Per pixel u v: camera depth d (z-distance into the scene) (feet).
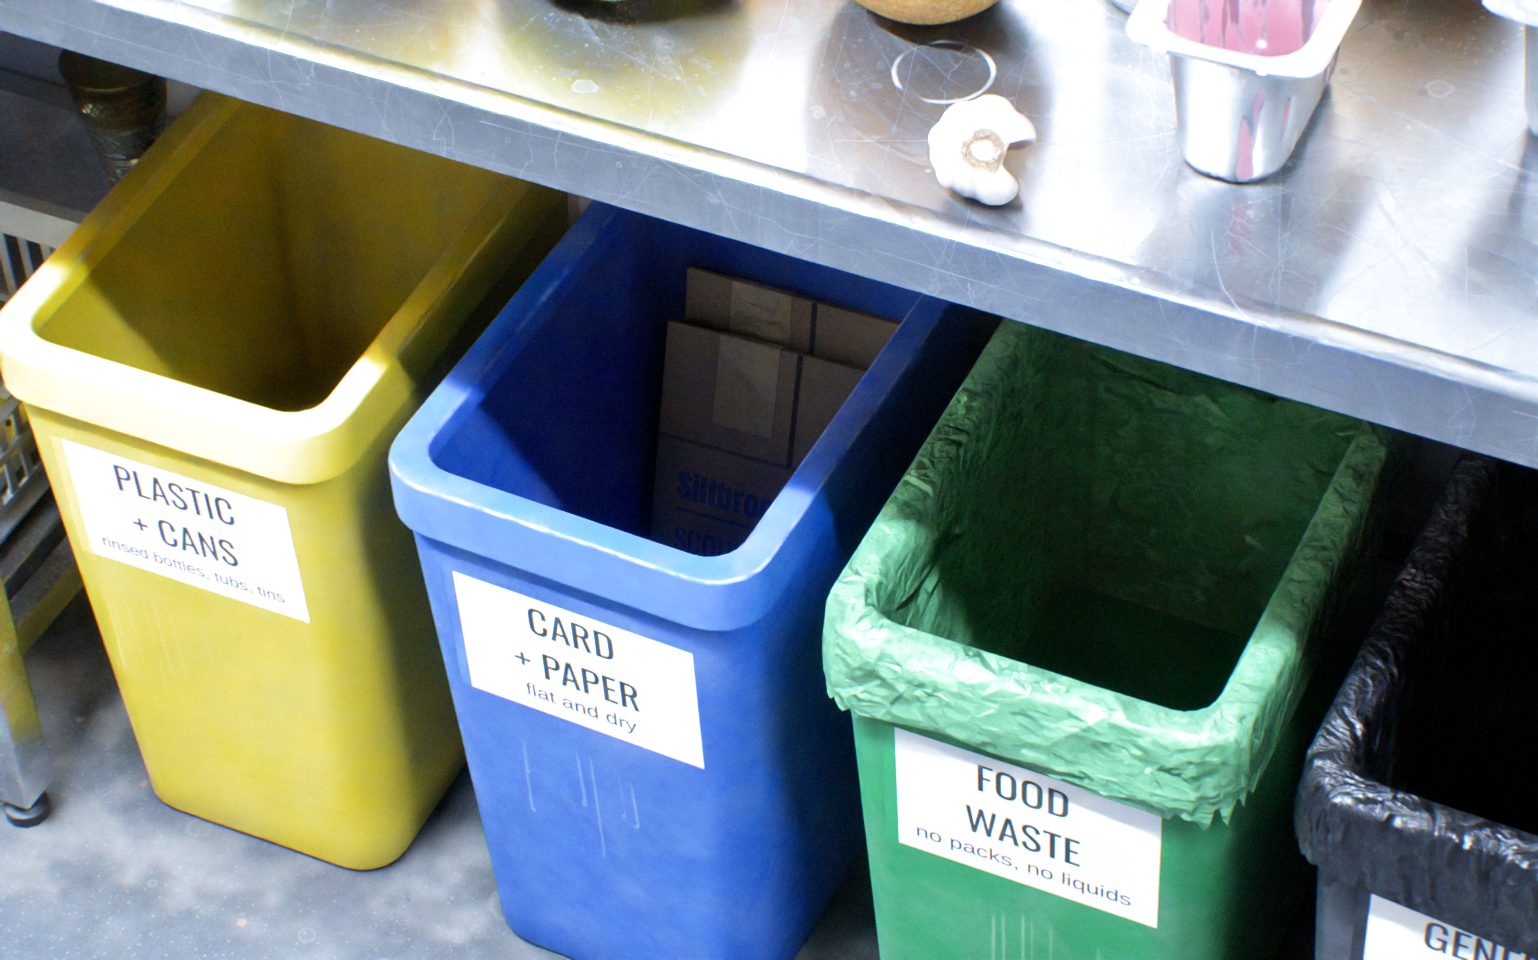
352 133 9.041
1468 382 5.942
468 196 9.004
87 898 9.065
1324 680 8.042
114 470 8.266
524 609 7.889
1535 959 7.091
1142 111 6.501
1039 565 8.636
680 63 6.651
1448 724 8.129
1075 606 8.862
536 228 8.559
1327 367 6.053
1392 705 7.288
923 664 7.313
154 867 9.130
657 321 8.849
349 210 9.222
